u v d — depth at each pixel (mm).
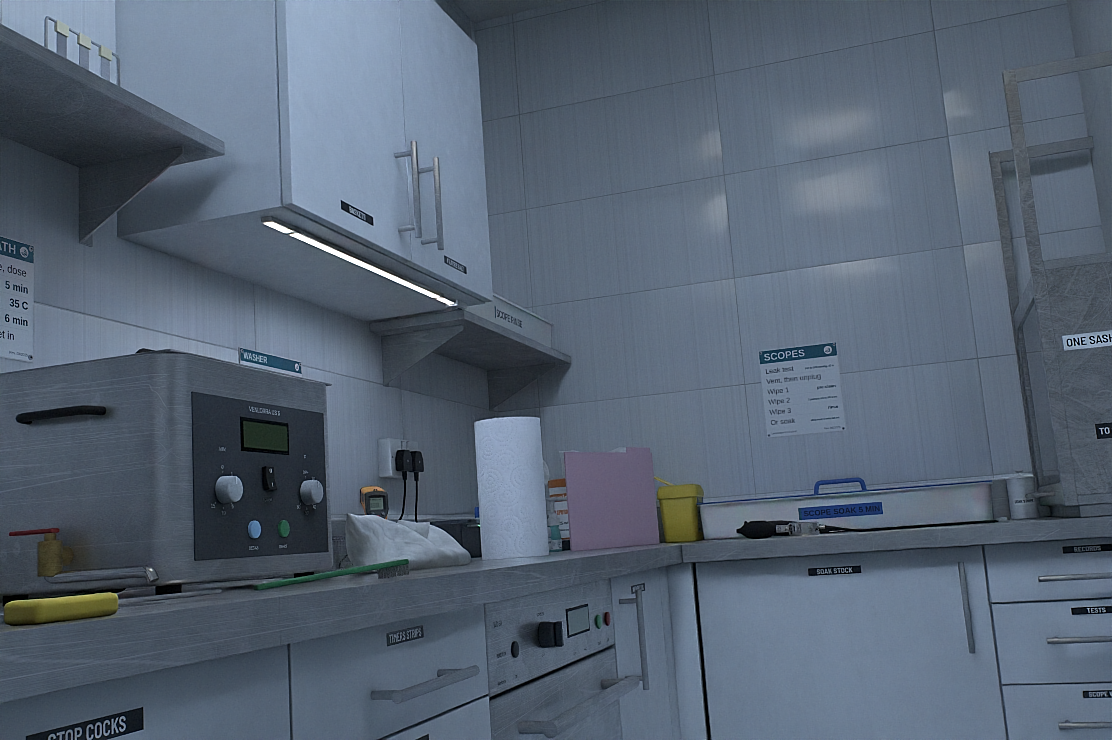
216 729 865
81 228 1624
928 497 2579
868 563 2275
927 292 2832
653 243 3092
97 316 1642
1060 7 2813
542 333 3023
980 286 2791
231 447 1213
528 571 1461
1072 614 2138
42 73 1322
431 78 2169
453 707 1284
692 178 3079
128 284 1716
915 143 2889
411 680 1190
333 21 1798
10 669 632
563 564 1604
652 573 2269
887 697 2230
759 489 2908
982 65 2858
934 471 2771
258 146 1637
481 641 1384
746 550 2320
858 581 2277
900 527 2329
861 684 2249
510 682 1460
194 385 1165
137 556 1115
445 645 1282
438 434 2764
